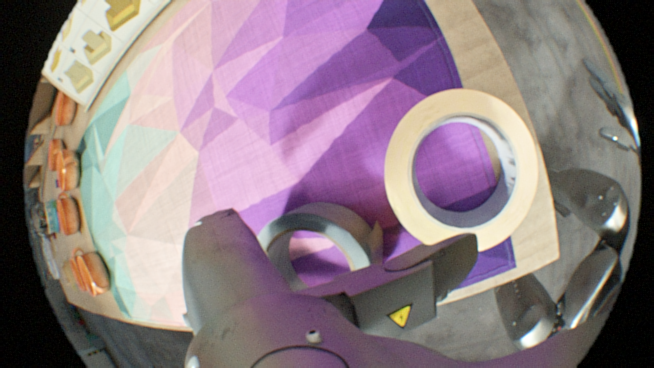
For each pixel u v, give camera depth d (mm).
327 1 249
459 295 240
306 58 262
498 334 949
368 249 228
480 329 978
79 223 505
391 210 252
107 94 404
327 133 264
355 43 245
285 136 278
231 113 297
